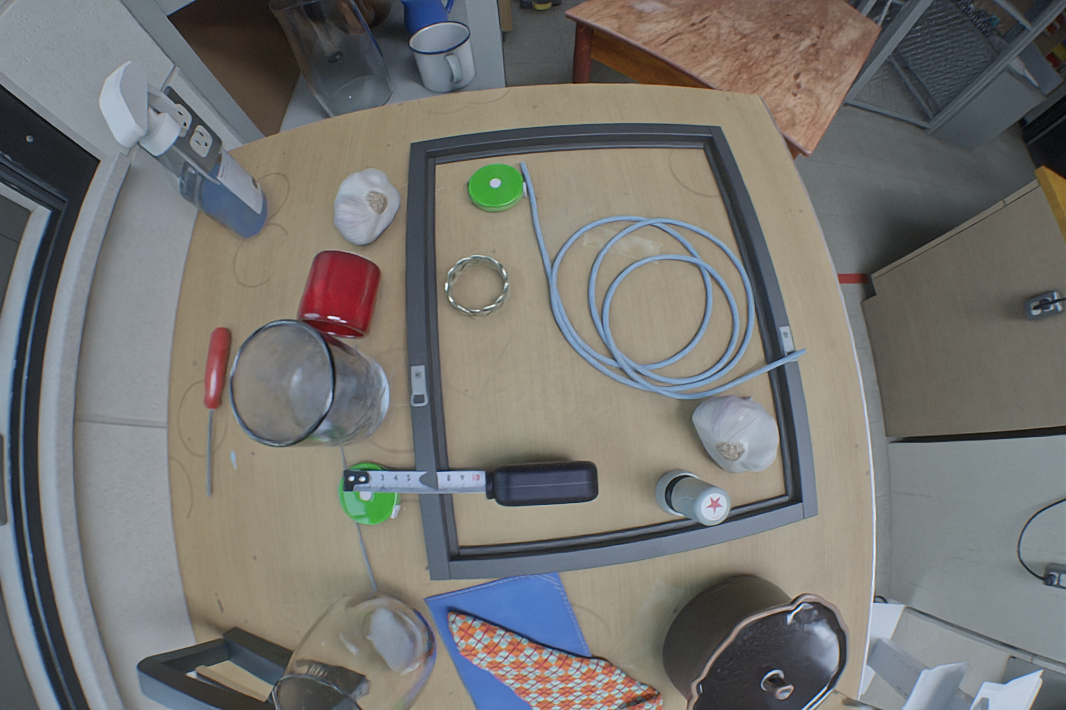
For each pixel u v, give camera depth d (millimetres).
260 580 261
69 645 112
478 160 340
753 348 303
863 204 1362
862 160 1421
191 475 279
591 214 327
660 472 283
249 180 298
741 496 278
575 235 317
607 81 1474
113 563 185
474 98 359
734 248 321
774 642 184
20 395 146
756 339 304
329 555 268
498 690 243
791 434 276
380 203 287
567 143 338
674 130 330
